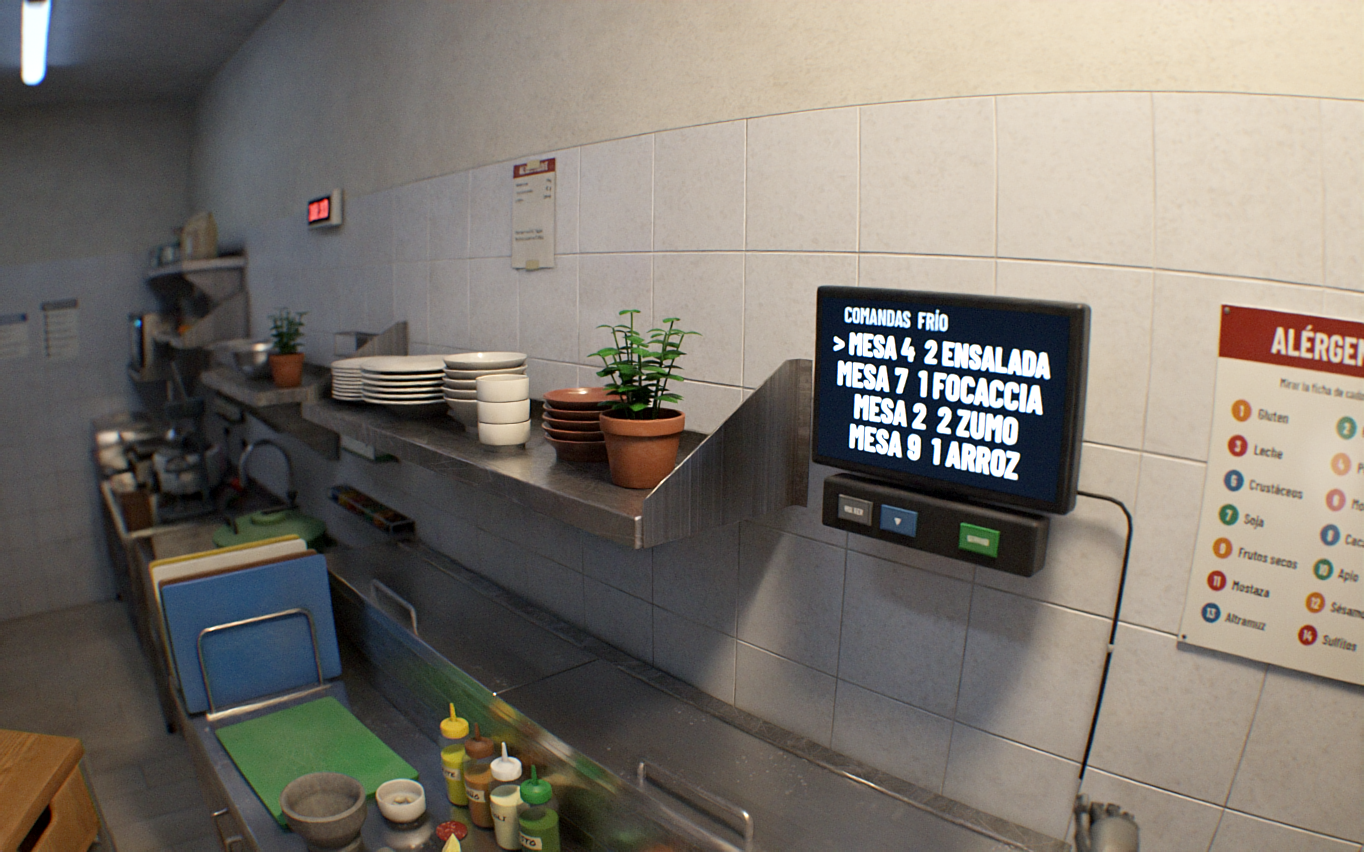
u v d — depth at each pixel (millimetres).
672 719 1284
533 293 1635
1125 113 805
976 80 930
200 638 1536
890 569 1128
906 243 1043
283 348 2333
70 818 1095
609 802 1155
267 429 3146
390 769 1445
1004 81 904
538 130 1564
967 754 1066
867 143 1059
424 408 1628
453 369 1478
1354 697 679
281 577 1685
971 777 1064
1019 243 931
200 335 3068
